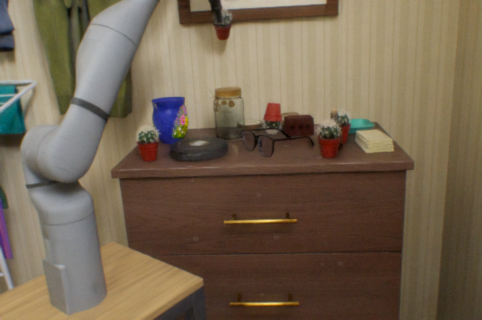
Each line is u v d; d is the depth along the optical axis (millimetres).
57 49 1279
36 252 1635
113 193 1548
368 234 1105
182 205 1117
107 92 787
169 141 1282
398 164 1038
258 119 1441
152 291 873
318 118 1427
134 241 1154
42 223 785
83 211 790
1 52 1437
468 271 1306
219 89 1278
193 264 1161
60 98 1341
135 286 893
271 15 1329
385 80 1380
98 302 841
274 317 1189
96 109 770
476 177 1232
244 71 1402
